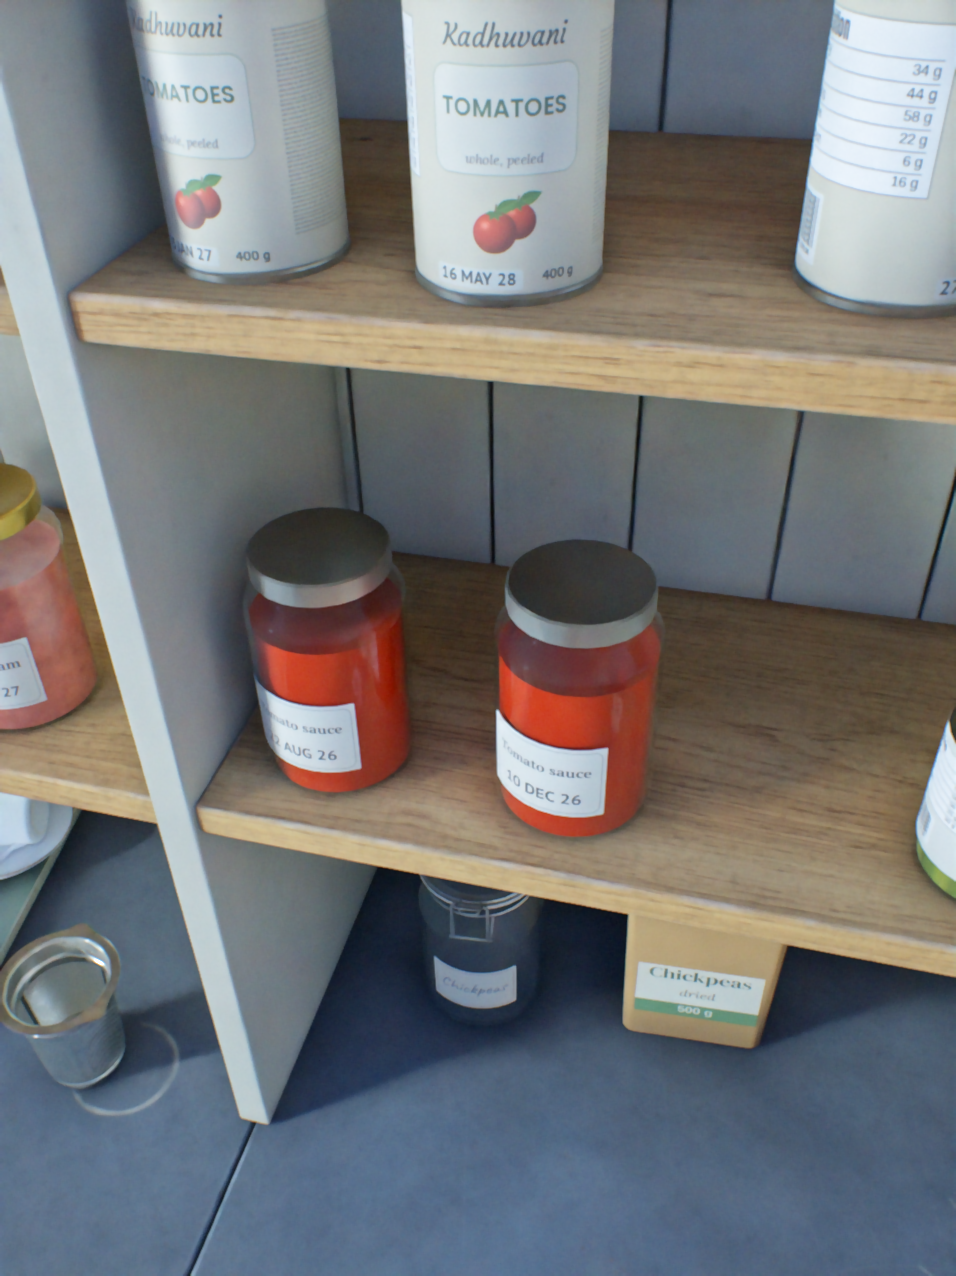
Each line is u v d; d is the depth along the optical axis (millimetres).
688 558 789
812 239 437
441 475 800
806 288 446
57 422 503
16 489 651
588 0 388
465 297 445
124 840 1089
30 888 1031
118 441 523
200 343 465
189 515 599
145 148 510
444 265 444
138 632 571
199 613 627
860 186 408
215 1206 817
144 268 485
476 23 385
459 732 696
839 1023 918
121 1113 873
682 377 421
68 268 467
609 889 604
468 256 435
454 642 765
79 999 911
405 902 1023
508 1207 811
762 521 757
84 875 1056
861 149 402
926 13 368
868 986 944
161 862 1066
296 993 879
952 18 366
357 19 632
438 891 835
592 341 421
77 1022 816
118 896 1036
